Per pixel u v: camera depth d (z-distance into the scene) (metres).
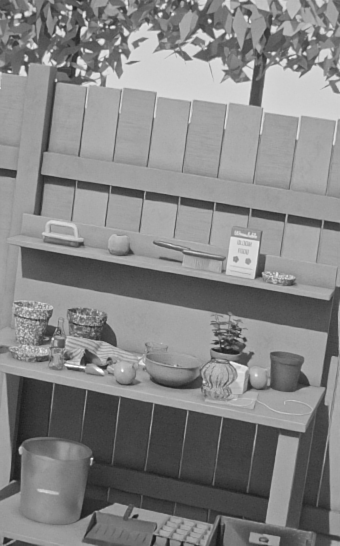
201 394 4.306
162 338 4.773
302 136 4.657
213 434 4.879
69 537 4.488
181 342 4.757
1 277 5.021
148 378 4.428
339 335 4.710
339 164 4.635
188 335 4.747
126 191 4.850
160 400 4.216
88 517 4.718
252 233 4.537
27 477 4.595
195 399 4.228
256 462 4.849
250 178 4.725
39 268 4.863
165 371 4.285
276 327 4.659
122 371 4.260
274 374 4.504
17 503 4.757
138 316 4.787
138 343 4.799
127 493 4.996
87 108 4.850
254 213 4.737
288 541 3.625
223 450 4.876
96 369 4.397
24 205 4.891
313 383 4.649
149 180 4.782
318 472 4.792
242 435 4.850
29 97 4.834
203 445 4.894
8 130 4.941
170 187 4.765
